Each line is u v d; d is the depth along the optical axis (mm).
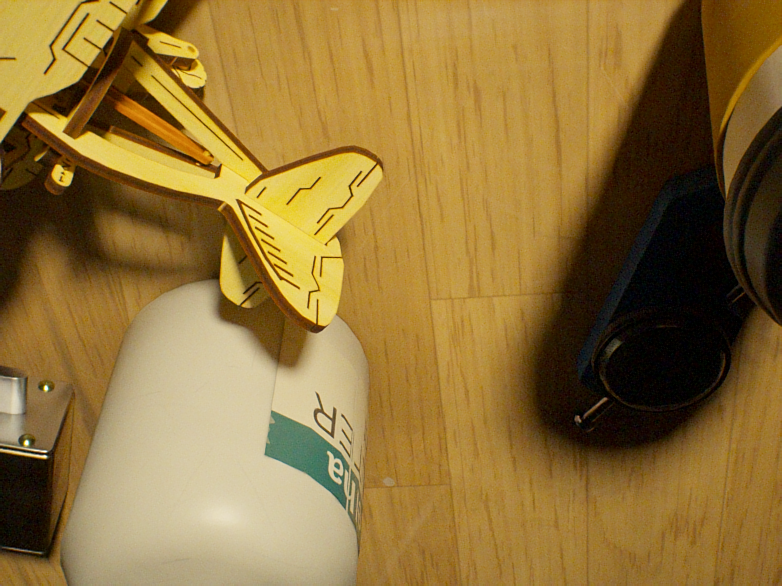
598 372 347
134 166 258
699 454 388
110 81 249
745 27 226
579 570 429
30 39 231
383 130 312
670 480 397
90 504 294
